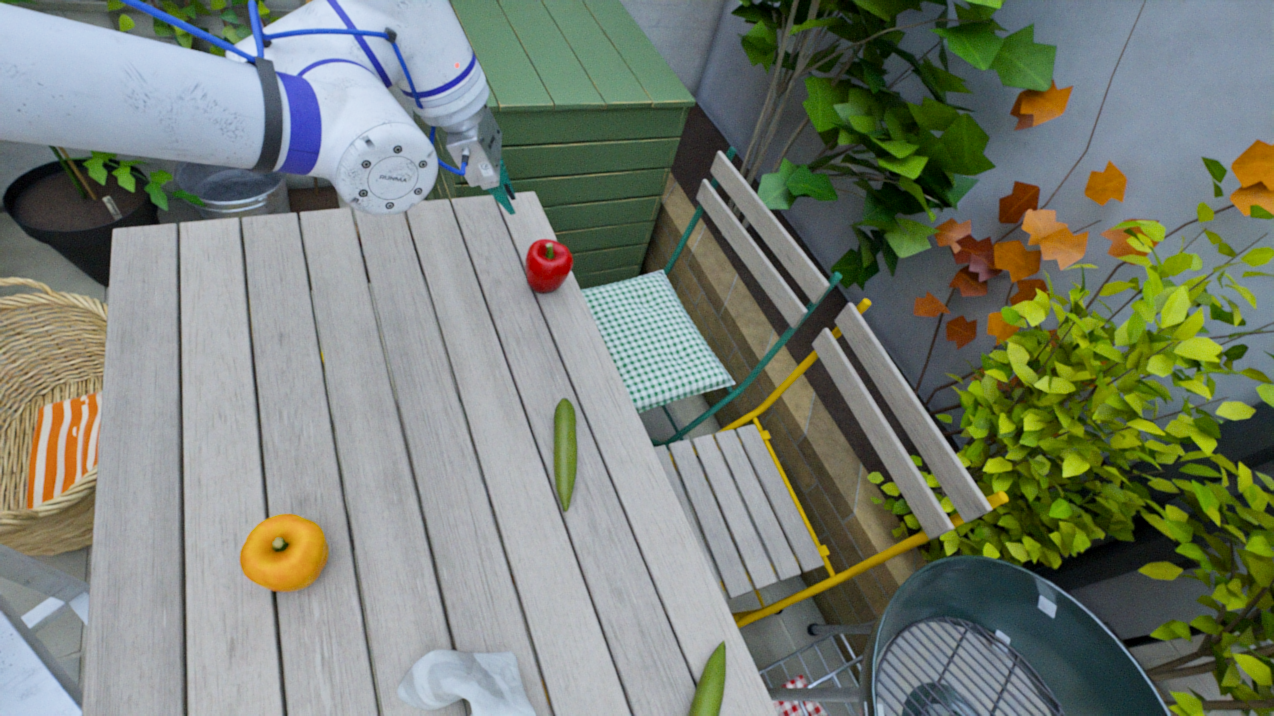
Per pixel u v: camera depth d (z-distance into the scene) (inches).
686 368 51.39
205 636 24.66
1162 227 36.39
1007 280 54.39
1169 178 42.05
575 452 32.47
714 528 44.74
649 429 69.88
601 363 37.97
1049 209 49.78
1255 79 37.11
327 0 22.65
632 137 60.89
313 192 79.75
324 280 36.81
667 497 33.40
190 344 32.22
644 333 52.43
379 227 40.50
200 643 24.48
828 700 36.20
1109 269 46.69
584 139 58.58
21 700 26.56
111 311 32.29
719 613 30.19
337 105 20.03
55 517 43.02
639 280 56.52
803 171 55.88
